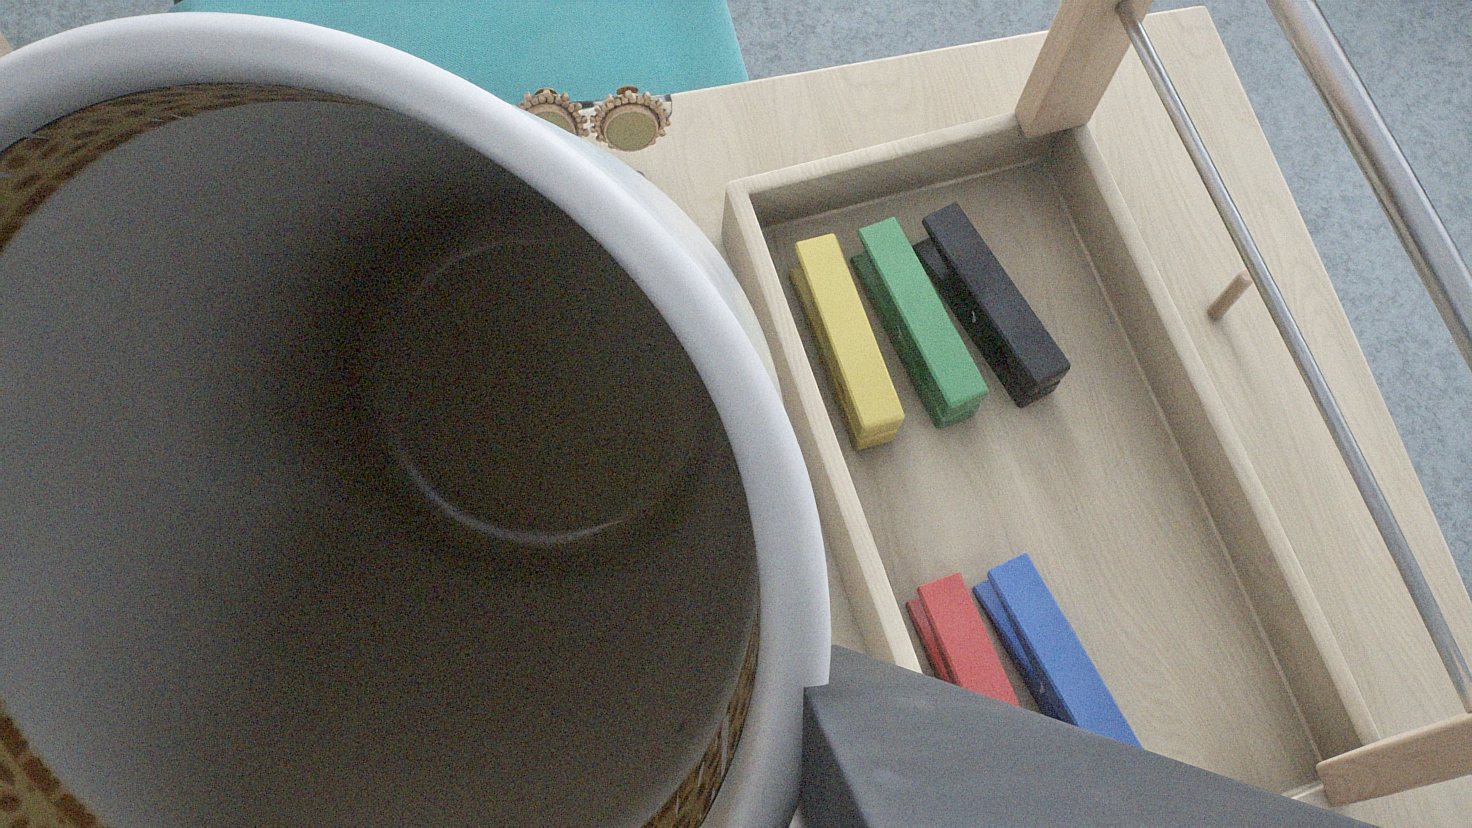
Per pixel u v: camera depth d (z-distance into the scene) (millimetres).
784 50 1519
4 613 122
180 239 133
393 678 161
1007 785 60
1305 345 425
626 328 179
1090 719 464
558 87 930
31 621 125
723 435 169
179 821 126
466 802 139
